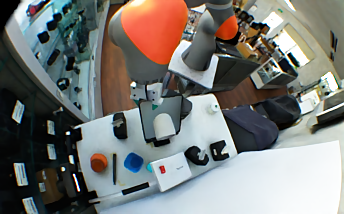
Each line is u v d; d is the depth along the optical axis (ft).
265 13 9.608
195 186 1.420
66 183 0.743
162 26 0.449
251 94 8.476
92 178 1.306
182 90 5.901
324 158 0.581
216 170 1.760
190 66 2.574
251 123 2.180
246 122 2.209
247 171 1.274
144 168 1.602
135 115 1.746
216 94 7.107
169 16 0.415
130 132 1.662
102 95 4.878
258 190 0.808
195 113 2.092
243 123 2.169
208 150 1.993
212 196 1.033
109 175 1.409
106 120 1.577
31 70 0.477
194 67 2.576
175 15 0.430
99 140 1.475
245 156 1.874
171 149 1.799
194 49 2.238
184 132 1.936
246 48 4.121
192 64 2.523
